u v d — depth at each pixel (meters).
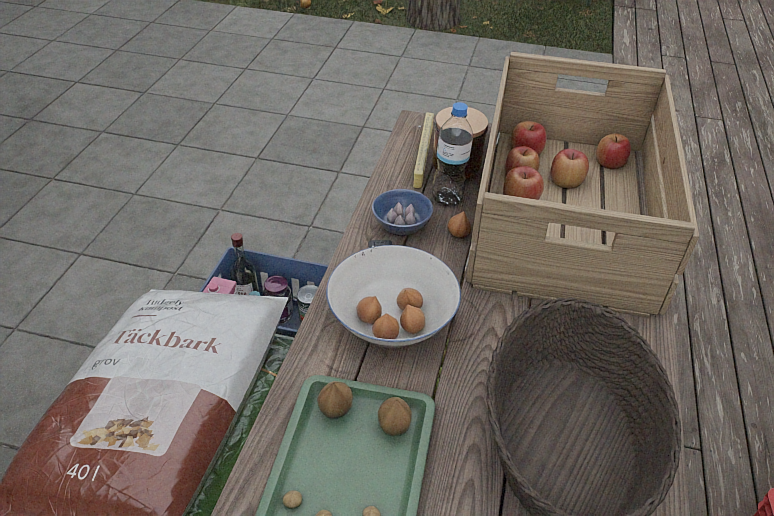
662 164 1.207
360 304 1.034
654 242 0.980
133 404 1.265
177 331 1.405
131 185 2.560
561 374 0.983
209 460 1.210
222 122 2.906
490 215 1.011
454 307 1.009
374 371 0.987
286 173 2.641
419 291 1.089
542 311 0.955
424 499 0.841
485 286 1.111
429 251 1.184
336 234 2.377
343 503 0.831
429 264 1.080
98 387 1.303
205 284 1.897
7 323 2.037
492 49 3.490
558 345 0.987
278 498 0.830
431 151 1.417
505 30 3.734
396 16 3.841
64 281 2.176
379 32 3.609
